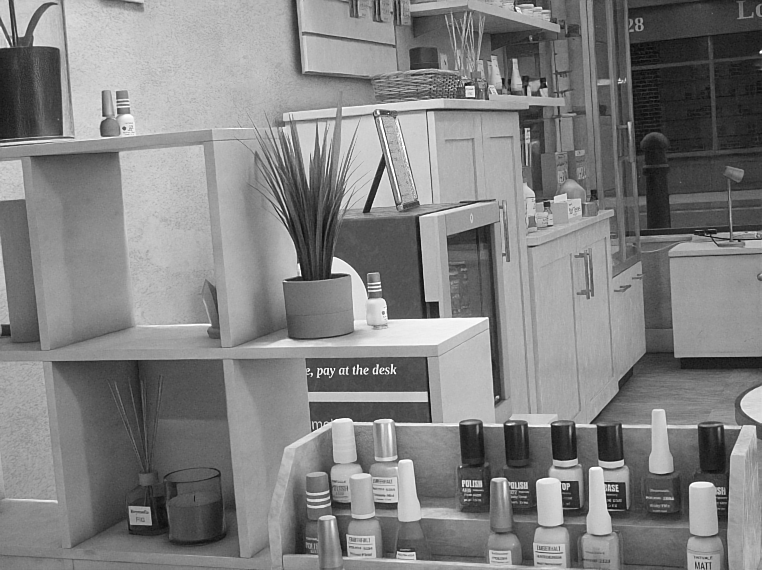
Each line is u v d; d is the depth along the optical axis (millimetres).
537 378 3794
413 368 2468
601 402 4617
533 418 2899
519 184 3675
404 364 2474
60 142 1671
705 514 861
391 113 2656
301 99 3259
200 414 1894
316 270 1648
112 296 1864
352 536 960
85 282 1802
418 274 2441
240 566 1653
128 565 1720
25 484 2159
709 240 5925
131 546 1739
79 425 1777
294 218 1624
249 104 2984
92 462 1804
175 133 1606
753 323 5547
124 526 1839
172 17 2665
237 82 2931
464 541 970
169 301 2618
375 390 2504
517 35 4732
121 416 1794
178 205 2664
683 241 5961
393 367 2483
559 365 4059
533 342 3784
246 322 1657
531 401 3725
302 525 993
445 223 2455
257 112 3022
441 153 3015
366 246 2471
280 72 3147
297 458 989
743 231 6100
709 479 911
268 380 1712
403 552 944
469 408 1623
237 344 1632
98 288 1831
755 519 917
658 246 6151
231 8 2914
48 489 2218
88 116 2367
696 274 5610
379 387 2500
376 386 2502
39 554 1770
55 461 1740
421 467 1037
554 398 3982
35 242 1706
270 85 3092
